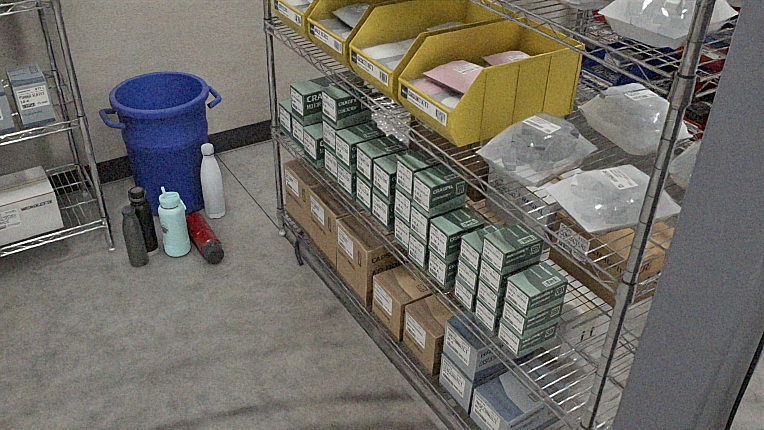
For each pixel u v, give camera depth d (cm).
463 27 174.5
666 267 106.3
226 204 289.6
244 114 321.0
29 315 233.6
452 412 205.0
